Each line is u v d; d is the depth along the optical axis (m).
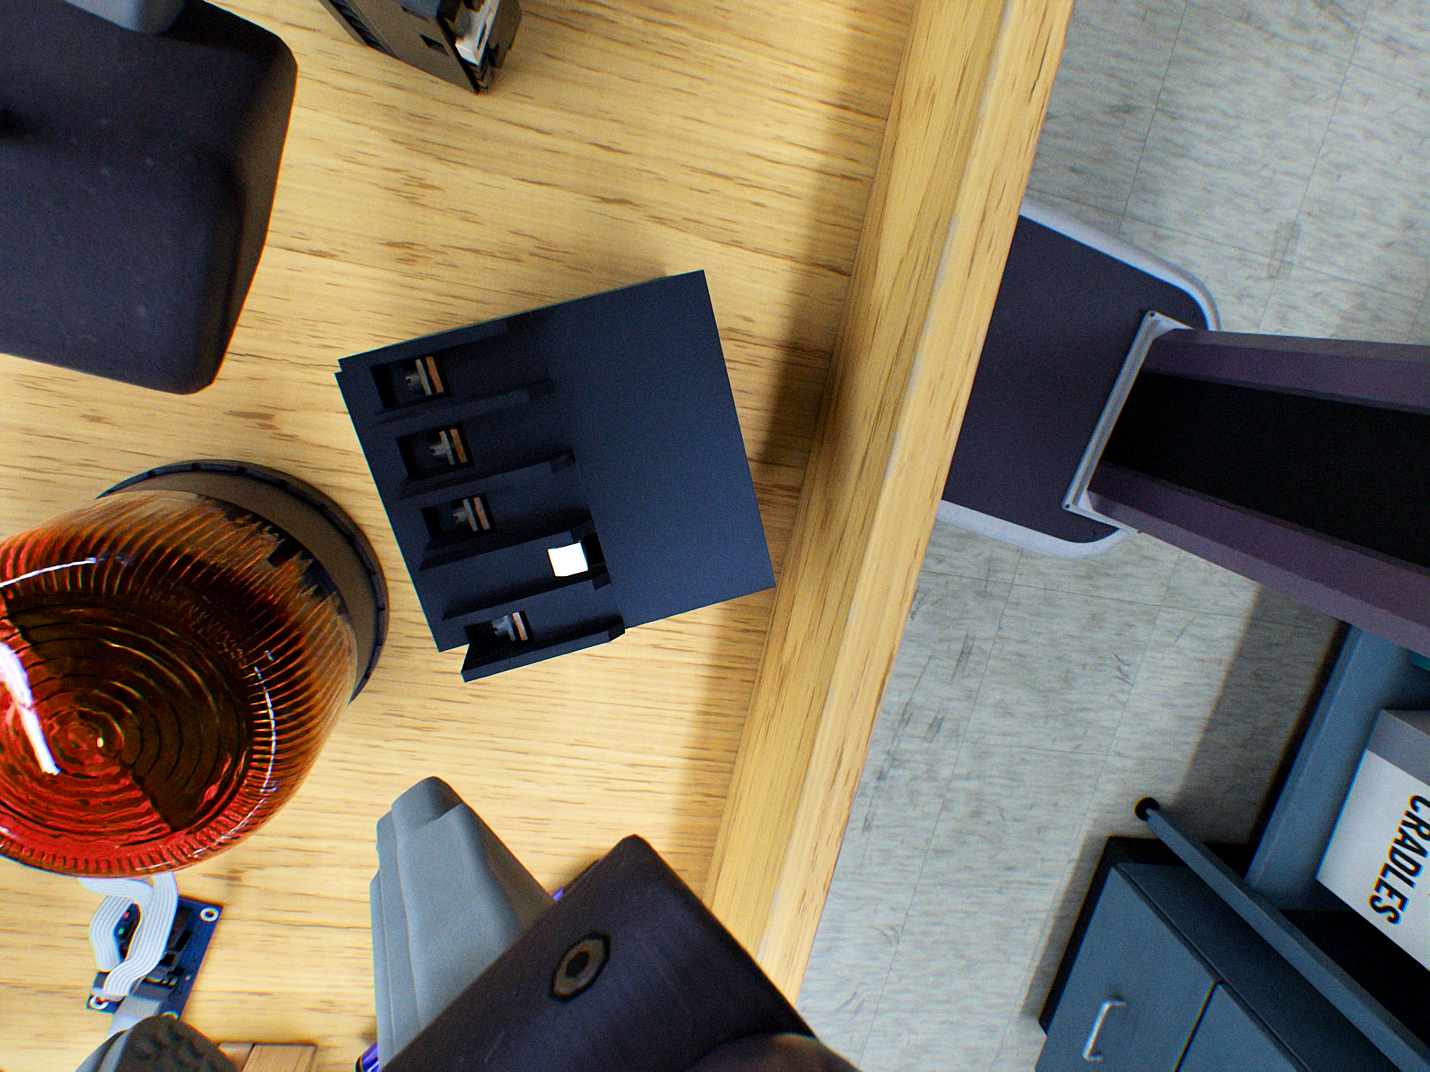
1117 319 0.941
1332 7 1.137
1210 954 1.195
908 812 1.390
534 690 0.280
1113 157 1.141
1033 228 0.894
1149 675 1.403
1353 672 1.168
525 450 0.178
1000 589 1.301
